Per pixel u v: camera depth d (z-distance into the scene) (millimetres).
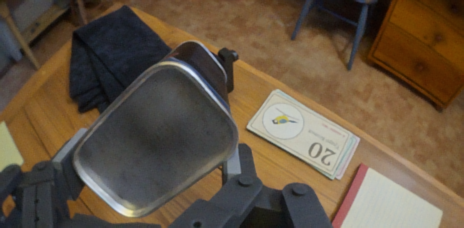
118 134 102
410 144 1172
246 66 390
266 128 330
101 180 109
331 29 1600
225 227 69
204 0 1747
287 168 309
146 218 274
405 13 1035
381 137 1196
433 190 284
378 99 1316
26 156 304
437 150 1147
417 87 1276
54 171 87
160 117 102
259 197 92
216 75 153
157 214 277
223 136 108
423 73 1187
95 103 341
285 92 366
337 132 327
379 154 317
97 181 109
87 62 372
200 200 76
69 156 100
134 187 112
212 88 114
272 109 345
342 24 1634
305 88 1345
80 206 274
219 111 104
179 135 105
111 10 479
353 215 268
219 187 297
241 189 90
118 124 101
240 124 340
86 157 104
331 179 301
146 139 104
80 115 345
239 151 123
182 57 115
